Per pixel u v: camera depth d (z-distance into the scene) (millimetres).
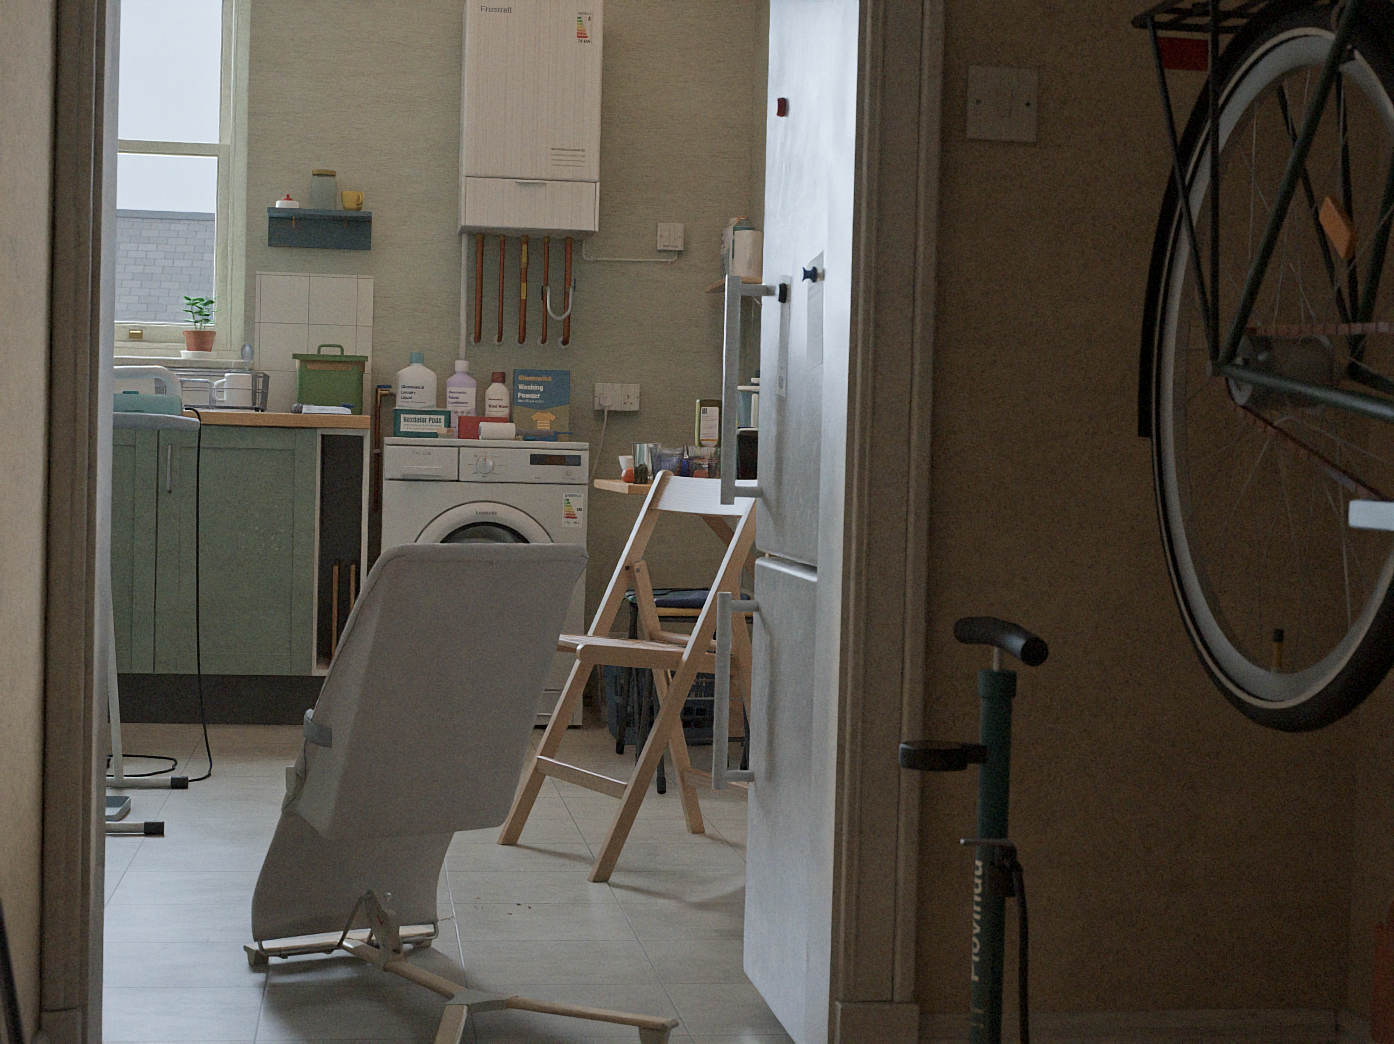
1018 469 2608
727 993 3388
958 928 2619
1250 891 2671
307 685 6453
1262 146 2637
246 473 6349
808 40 2995
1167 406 2402
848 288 2578
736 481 4491
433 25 6961
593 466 7090
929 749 2334
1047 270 2604
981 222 2590
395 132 6956
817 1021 2659
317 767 3278
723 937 3779
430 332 6997
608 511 7102
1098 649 2631
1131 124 2612
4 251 2100
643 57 7063
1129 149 2613
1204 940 2665
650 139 7076
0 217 2073
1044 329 2606
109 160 2495
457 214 6995
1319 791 2680
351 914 3474
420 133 6968
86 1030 2472
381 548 6408
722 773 3281
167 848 4453
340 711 3207
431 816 3316
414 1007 3251
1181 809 2654
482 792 3345
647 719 5495
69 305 2414
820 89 2907
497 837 4687
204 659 6344
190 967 3456
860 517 2565
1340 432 2666
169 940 3638
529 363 7047
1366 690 1930
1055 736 2627
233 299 7072
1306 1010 2680
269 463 6358
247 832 4661
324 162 6927
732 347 3259
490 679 3248
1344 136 2150
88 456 2449
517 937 3735
